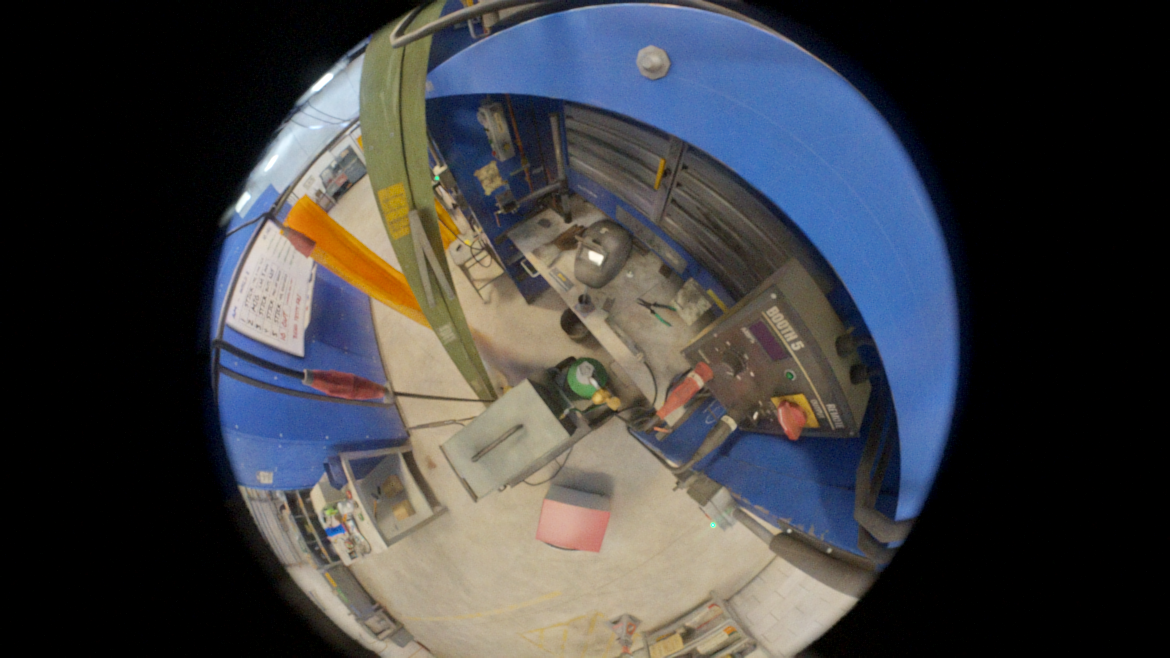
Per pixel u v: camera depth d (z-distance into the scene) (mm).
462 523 1476
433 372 1895
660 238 831
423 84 135
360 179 4016
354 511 718
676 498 1519
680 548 1359
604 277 967
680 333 977
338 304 1495
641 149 575
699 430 670
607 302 1024
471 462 776
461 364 948
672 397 405
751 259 544
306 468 612
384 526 1207
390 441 1464
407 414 1779
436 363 1920
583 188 998
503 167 820
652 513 1493
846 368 152
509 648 840
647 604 1154
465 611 1066
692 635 763
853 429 132
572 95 70
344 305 1602
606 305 1020
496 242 1191
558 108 626
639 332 985
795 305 177
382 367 1877
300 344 804
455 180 716
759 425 344
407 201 316
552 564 1364
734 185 425
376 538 676
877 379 147
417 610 916
